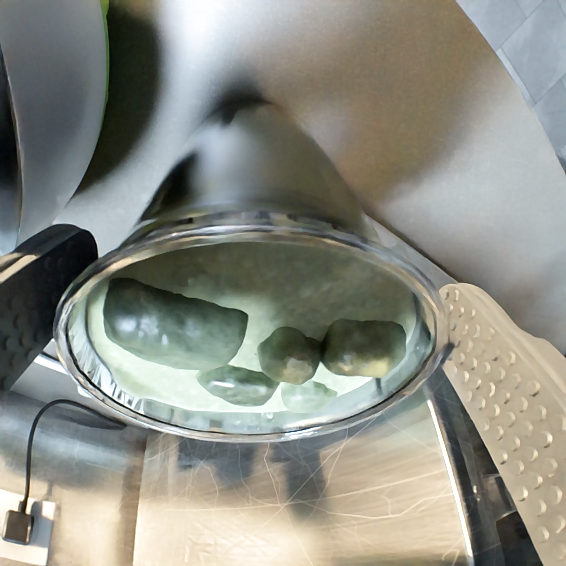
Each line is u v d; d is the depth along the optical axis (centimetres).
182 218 5.3
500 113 14.2
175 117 14.3
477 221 19.8
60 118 7.4
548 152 15.7
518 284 25.2
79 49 7.0
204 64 12.5
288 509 12.9
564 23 67.0
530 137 15.1
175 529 21.8
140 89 13.0
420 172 17.1
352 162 16.6
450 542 6.9
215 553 16.0
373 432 11.0
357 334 7.6
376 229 16.9
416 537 7.8
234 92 13.6
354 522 9.9
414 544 7.7
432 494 8.1
